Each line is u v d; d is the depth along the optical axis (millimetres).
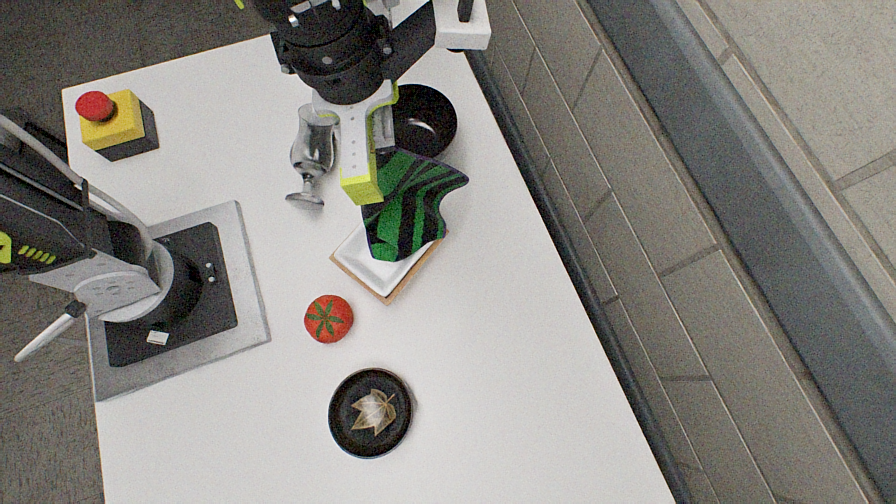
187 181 607
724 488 870
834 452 580
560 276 575
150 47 1747
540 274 575
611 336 1123
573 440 510
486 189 613
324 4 227
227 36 1775
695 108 580
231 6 1826
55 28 1767
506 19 1149
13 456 1262
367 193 305
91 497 1234
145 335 509
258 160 620
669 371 929
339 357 534
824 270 477
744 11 499
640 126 751
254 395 518
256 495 484
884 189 420
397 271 538
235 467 493
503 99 1360
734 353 708
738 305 663
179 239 548
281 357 533
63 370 1342
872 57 395
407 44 291
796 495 677
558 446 508
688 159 624
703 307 747
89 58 1723
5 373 1335
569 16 853
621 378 1119
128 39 1758
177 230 568
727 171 563
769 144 509
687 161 627
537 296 565
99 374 508
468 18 276
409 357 536
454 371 532
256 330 529
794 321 538
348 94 303
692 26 572
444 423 513
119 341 506
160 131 631
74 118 635
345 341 541
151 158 617
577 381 532
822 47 432
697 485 974
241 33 1781
